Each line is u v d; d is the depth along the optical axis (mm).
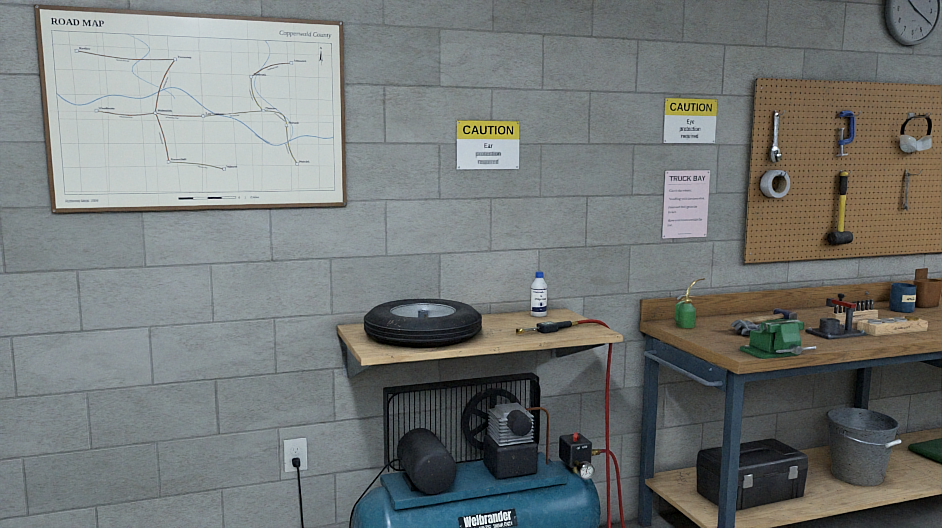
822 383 3623
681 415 3379
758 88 3216
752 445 3190
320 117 2651
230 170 2581
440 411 2864
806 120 3324
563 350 3041
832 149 3395
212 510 2754
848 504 3065
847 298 3563
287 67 2589
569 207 3037
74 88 2390
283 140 2622
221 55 2515
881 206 3541
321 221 2722
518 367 3074
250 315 2691
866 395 3631
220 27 2501
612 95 3023
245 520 2801
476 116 2851
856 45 3379
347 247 2767
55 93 2375
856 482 3231
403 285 2860
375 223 2788
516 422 2689
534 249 3015
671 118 3122
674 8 3053
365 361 2387
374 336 2538
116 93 2431
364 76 2692
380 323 2513
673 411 3361
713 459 3053
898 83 3460
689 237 3247
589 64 2969
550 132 2960
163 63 2462
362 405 2880
